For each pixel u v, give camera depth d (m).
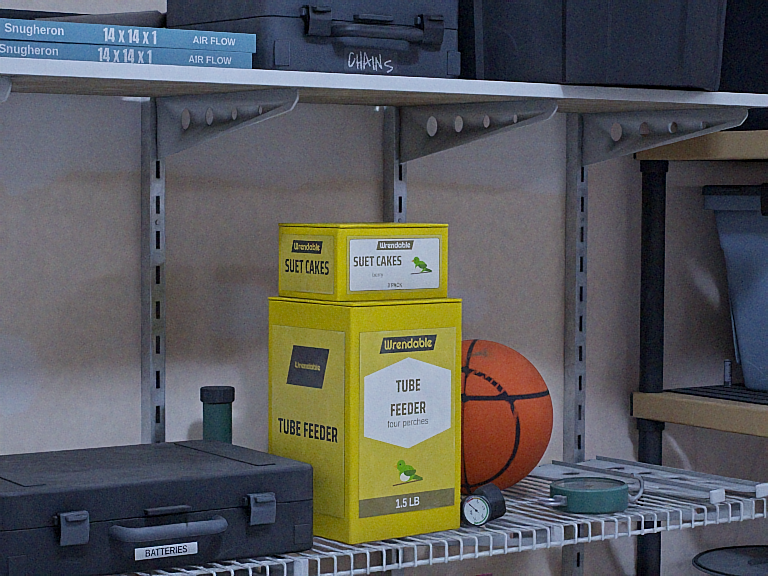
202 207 2.712
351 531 2.409
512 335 3.064
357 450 2.409
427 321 2.476
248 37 2.294
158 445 2.536
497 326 3.045
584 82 2.508
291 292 2.511
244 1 2.391
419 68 2.503
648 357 3.207
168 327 2.689
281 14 2.358
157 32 2.218
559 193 3.109
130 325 2.653
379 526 2.438
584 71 2.503
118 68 2.139
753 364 3.238
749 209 3.163
